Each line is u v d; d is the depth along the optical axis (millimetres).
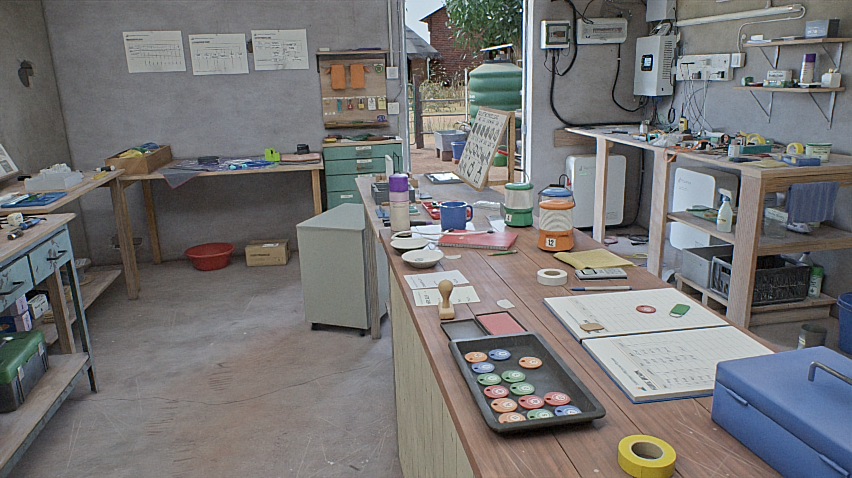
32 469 2311
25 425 2236
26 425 2236
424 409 1431
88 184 3347
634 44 5084
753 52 3884
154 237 4742
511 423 829
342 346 3261
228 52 4554
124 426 2577
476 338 1093
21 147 3814
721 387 836
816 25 3227
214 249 4834
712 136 4194
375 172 4687
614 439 827
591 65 5067
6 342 2511
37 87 4100
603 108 5184
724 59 4106
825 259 3449
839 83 3229
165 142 4649
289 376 2957
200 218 4844
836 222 3354
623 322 1172
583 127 5053
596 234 4714
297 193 4924
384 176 2976
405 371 1765
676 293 1310
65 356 2786
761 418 767
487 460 791
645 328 1143
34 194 2928
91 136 4547
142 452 2394
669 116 4839
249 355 3191
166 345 3343
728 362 839
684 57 4539
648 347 1066
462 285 1431
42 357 2608
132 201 4719
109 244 4782
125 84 4493
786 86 3412
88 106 4491
